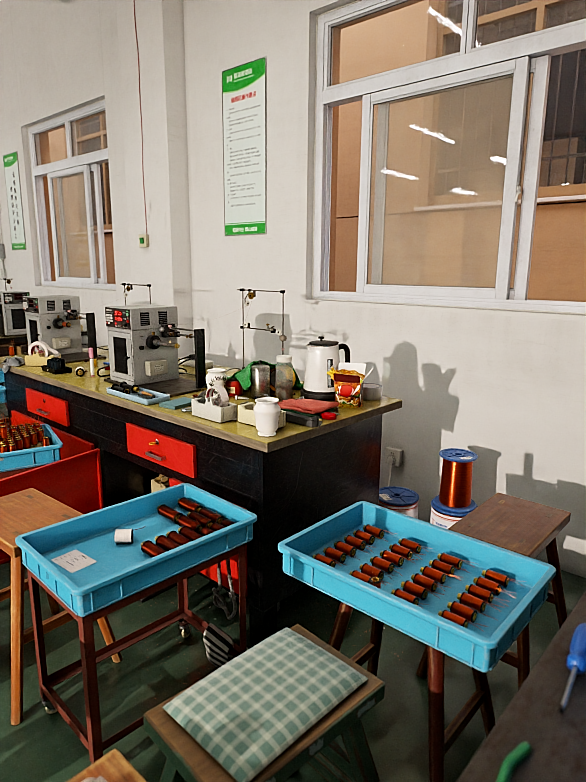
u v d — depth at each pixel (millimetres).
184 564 1460
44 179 5342
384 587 1313
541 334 2306
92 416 2430
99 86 4177
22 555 1488
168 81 3438
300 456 1863
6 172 5465
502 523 1678
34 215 5334
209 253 3630
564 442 2311
